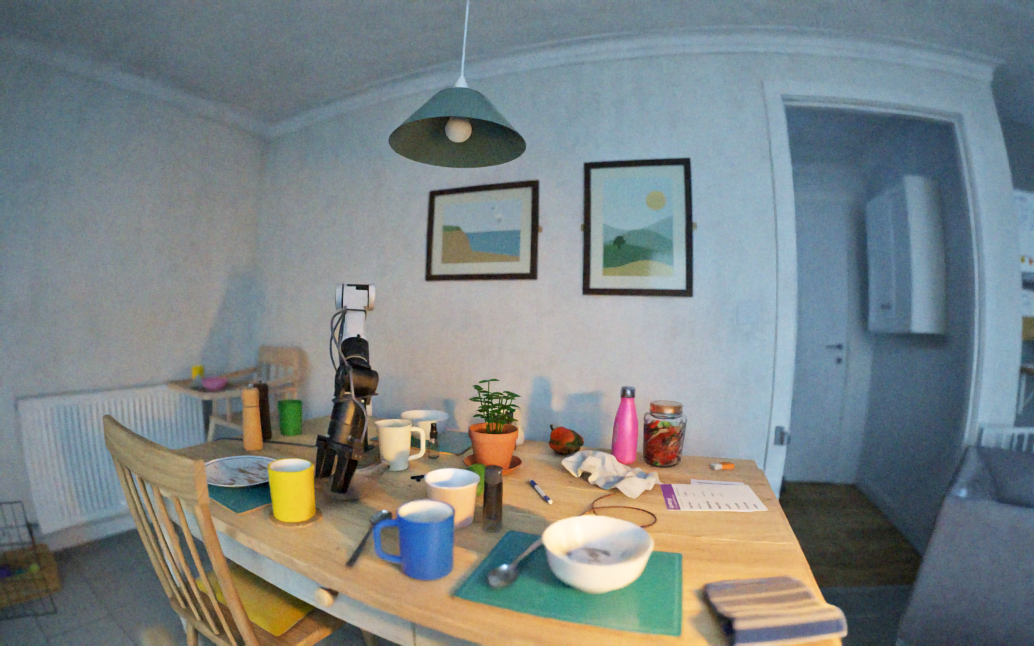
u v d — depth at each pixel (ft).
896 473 6.362
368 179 6.917
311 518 2.277
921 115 3.892
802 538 6.200
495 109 2.828
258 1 4.064
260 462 2.973
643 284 5.323
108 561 4.235
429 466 3.428
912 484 5.660
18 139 3.344
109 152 4.878
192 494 1.744
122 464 2.110
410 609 1.591
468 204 6.192
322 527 2.222
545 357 5.840
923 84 3.747
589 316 5.615
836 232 8.465
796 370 8.905
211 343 7.140
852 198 8.224
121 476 2.228
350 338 2.840
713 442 5.044
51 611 2.749
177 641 3.281
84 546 4.333
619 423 3.576
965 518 2.090
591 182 5.535
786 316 4.653
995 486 2.743
